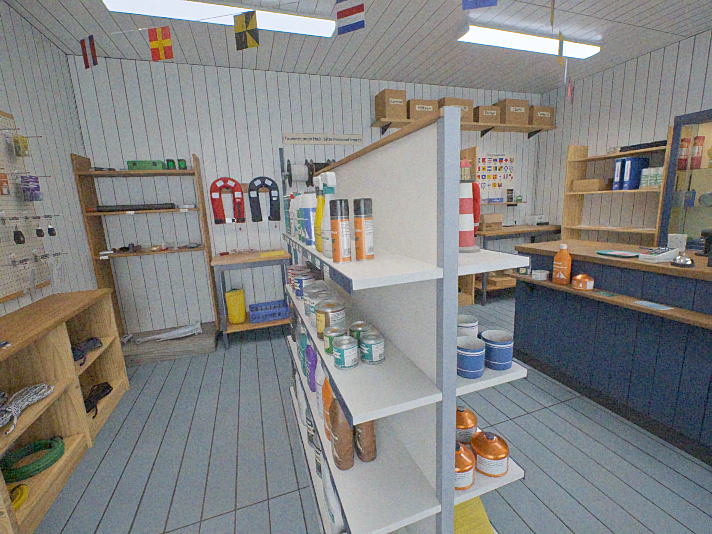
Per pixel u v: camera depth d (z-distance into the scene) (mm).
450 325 736
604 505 1309
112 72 2759
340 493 874
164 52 1927
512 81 3774
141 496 1455
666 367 1587
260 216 3285
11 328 1472
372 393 775
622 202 3508
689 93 2888
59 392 1560
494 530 1090
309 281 1554
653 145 2924
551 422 1805
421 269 706
